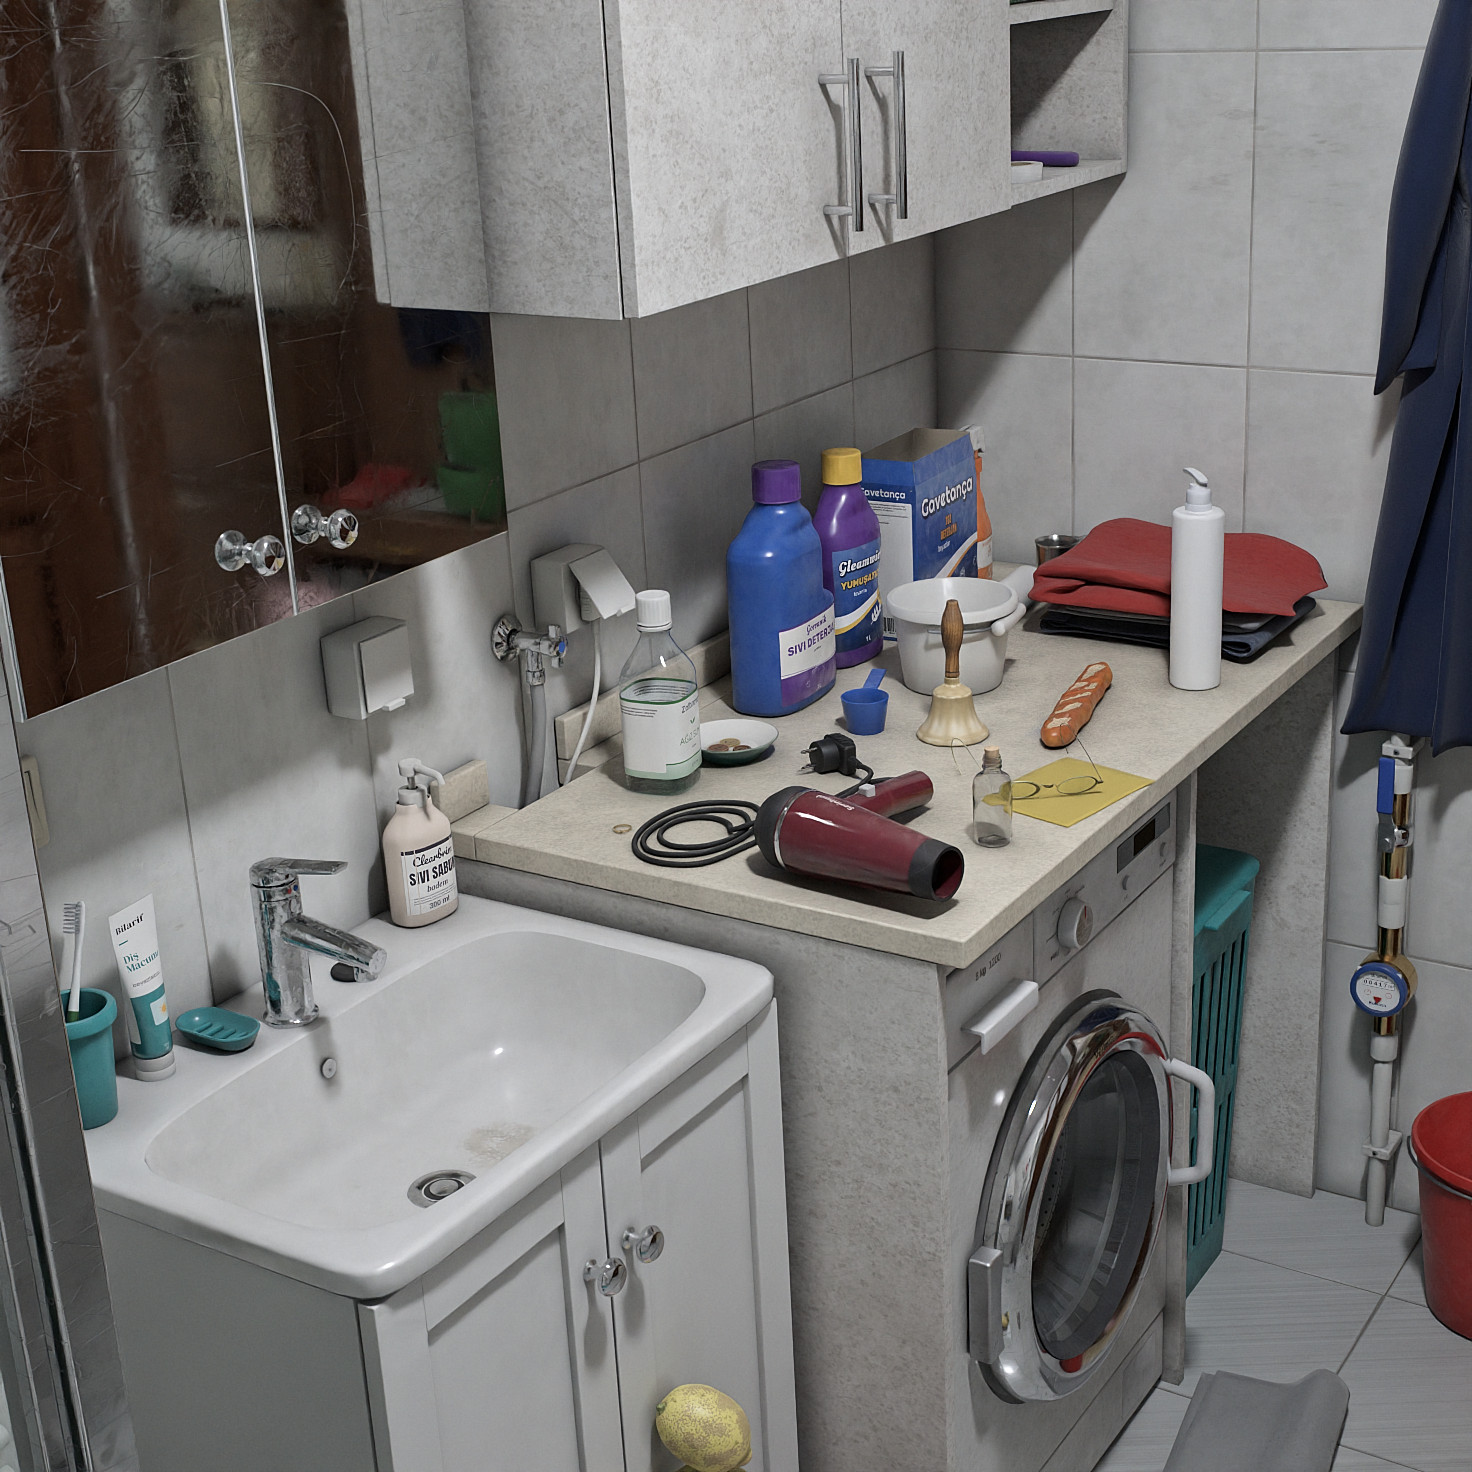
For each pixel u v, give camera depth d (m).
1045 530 3.191
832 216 2.296
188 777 2.075
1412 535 2.816
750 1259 2.217
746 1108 2.161
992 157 2.576
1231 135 2.870
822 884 2.192
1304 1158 3.248
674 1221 2.083
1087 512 3.146
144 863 2.044
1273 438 2.966
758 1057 2.156
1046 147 2.980
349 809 2.271
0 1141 0.908
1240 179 2.881
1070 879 2.364
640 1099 1.965
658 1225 2.060
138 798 2.026
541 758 2.466
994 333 3.137
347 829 2.273
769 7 2.143
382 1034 2.171
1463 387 2.693
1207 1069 2.946
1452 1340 2.932
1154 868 2.568
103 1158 1.882
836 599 2.777
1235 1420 2.764
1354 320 2.859
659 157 2.027
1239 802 3.126
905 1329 2.247
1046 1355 2.394
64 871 1.965
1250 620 2.754
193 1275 1.822
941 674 2.675
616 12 1.949
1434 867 3.032
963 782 2.427
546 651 2.404
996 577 3.157
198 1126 1.974
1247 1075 3.256
